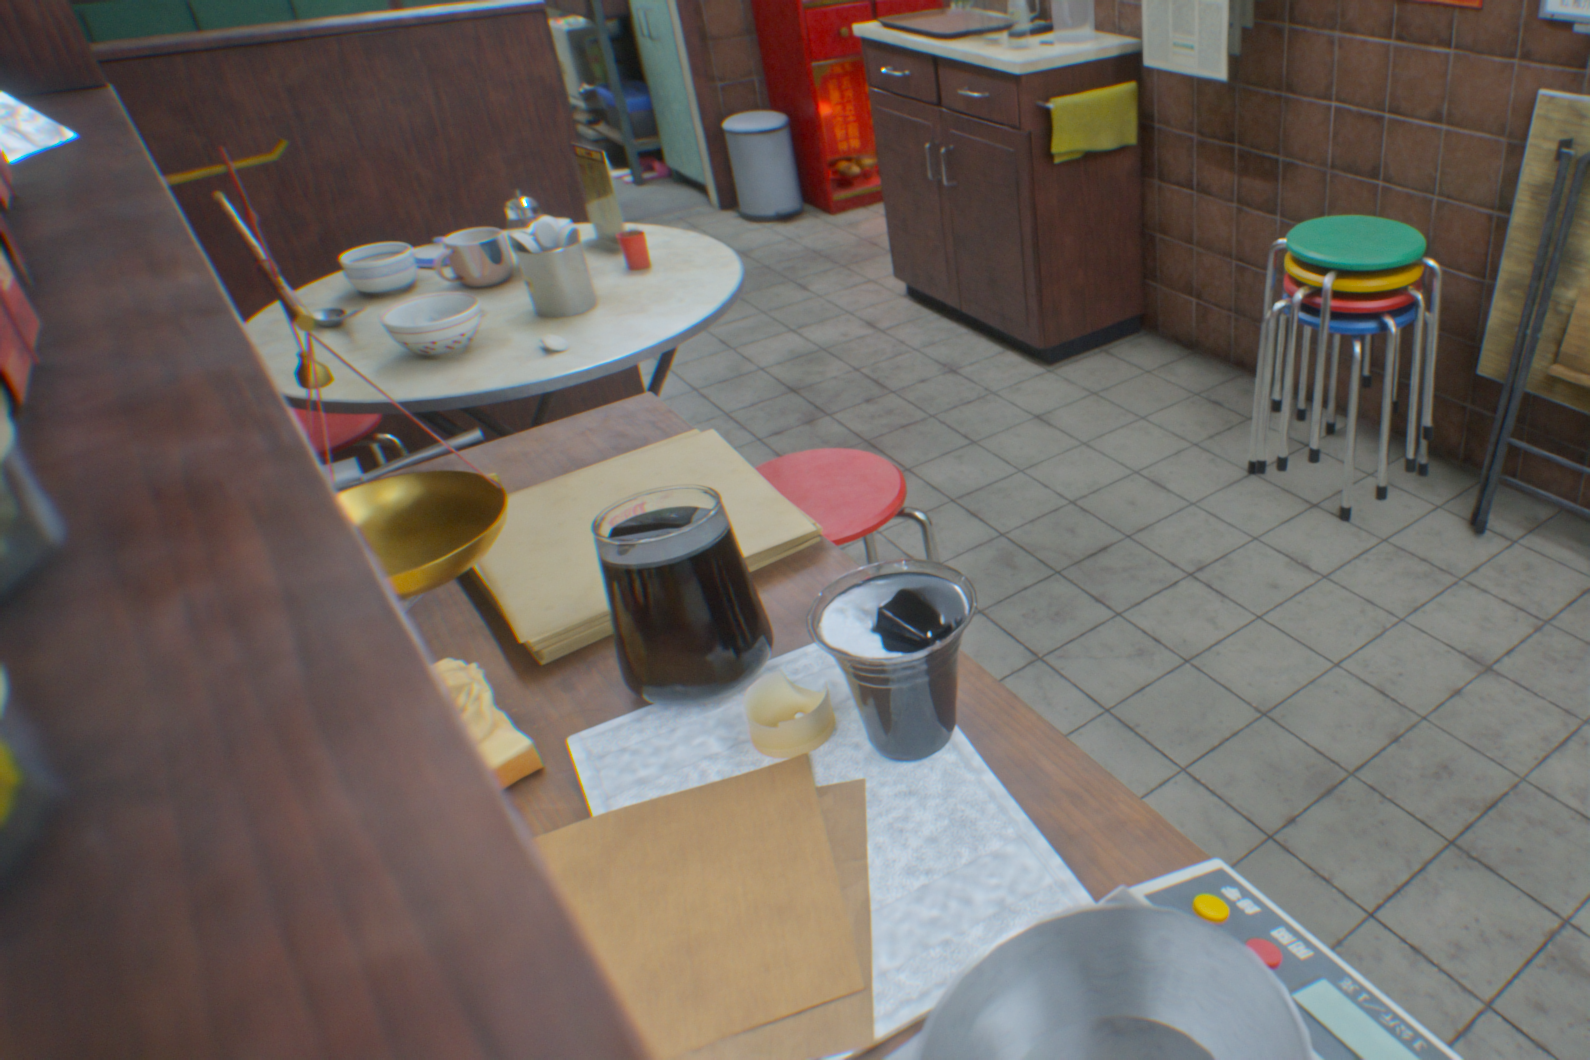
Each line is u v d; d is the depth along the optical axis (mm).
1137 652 2214
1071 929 530
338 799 242
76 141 736
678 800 741
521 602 905
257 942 212
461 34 2402
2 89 845
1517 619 2278
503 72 2478
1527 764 1940
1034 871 690
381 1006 200
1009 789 754
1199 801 1883
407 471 1132
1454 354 2686
